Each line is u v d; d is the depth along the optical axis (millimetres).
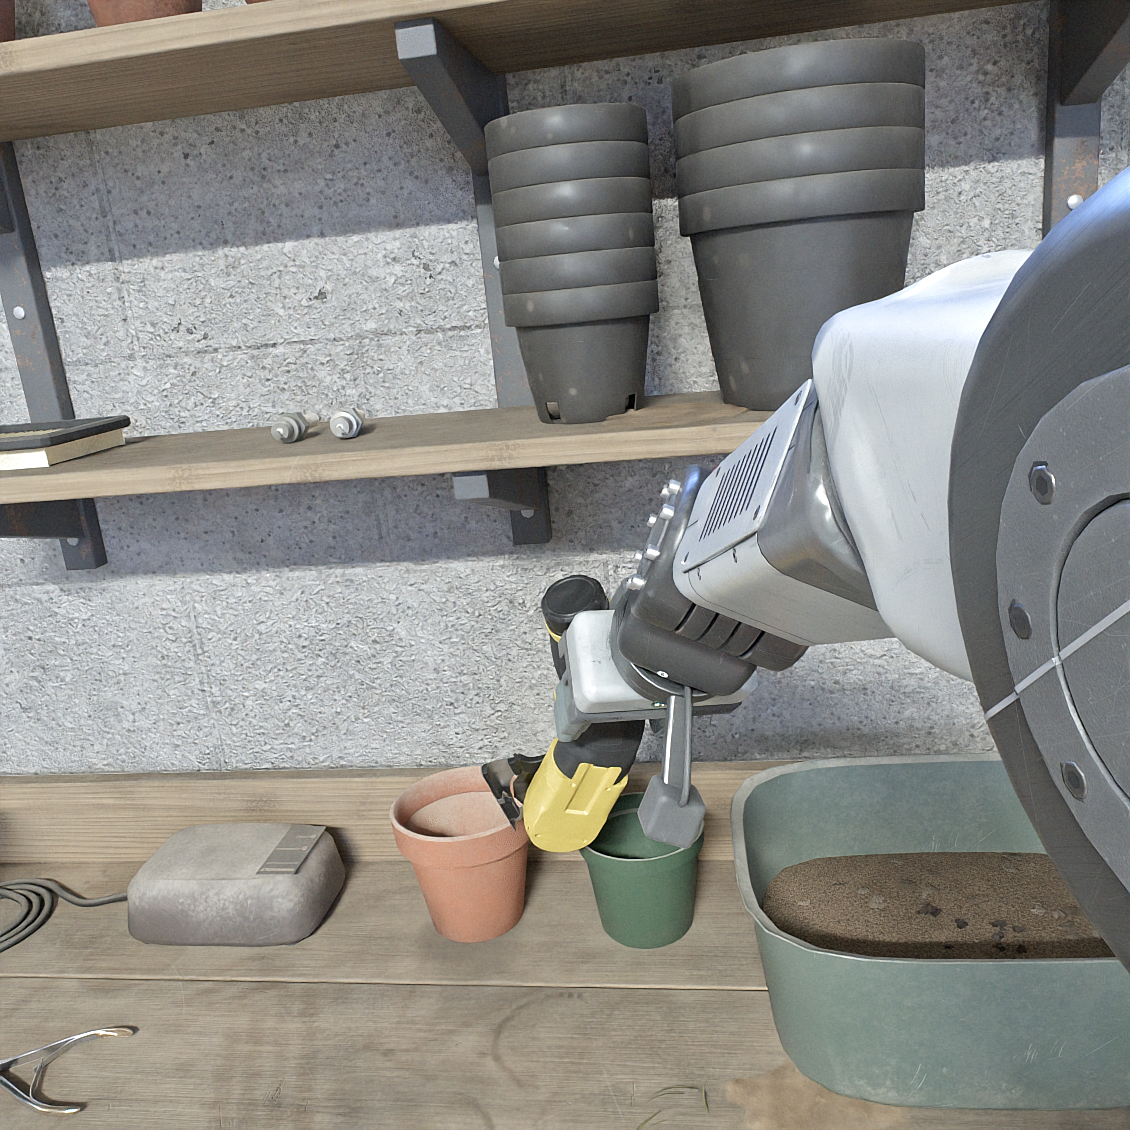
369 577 901
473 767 867
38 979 817
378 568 899
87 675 973
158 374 875
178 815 956
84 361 883
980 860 771
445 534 879
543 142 608
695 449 616
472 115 666
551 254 627
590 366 653
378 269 822
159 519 915
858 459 183
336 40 607
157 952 836
